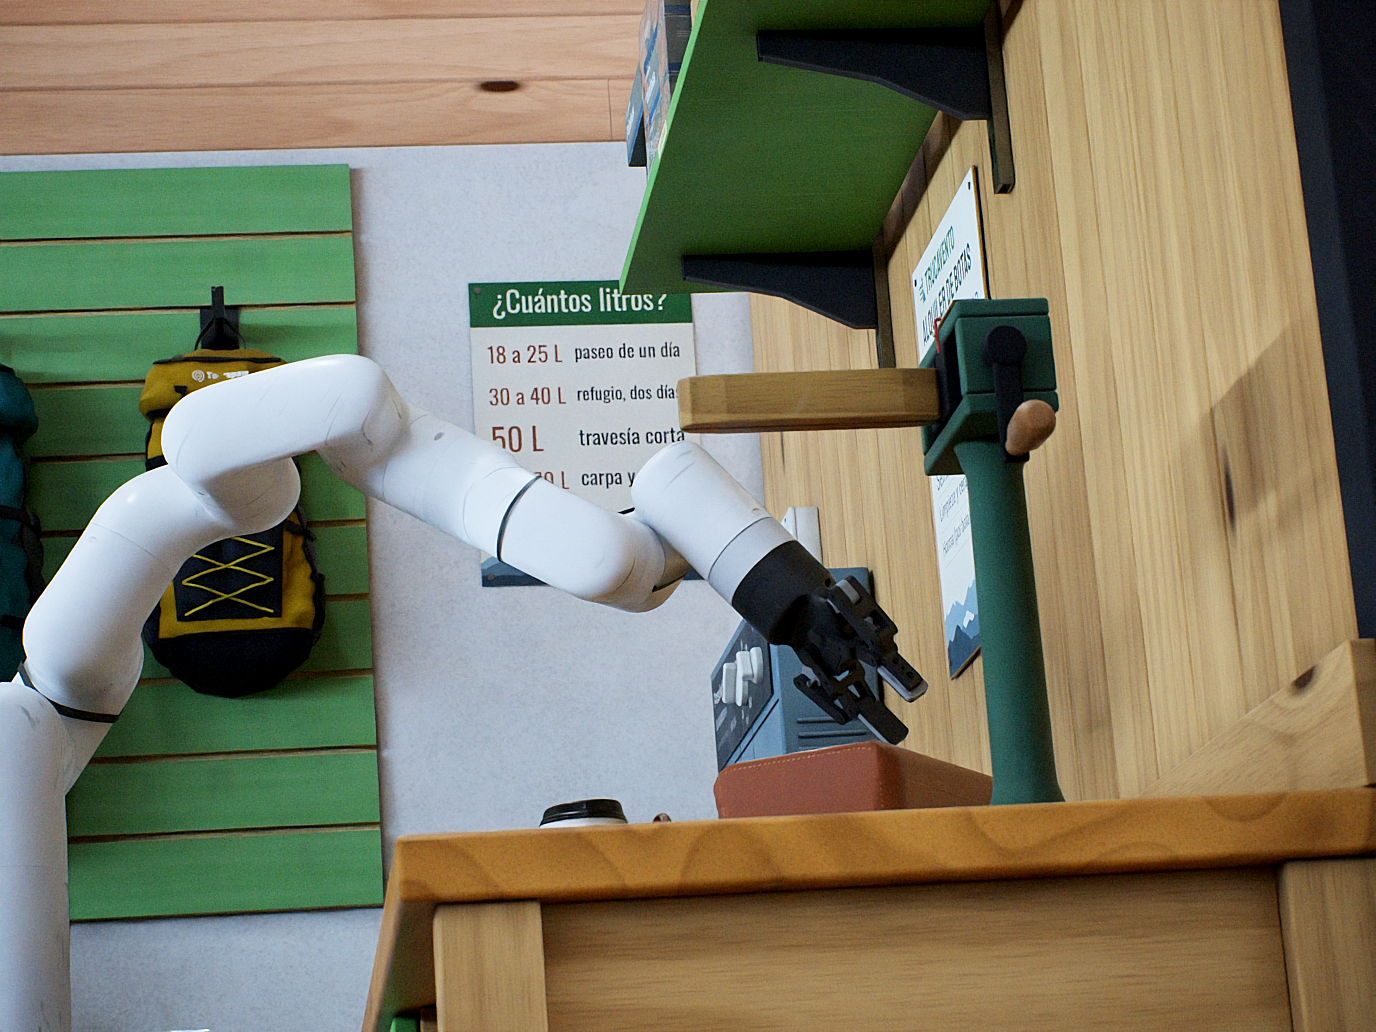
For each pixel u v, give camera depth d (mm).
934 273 3187
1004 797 2104
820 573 2593
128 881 4099
